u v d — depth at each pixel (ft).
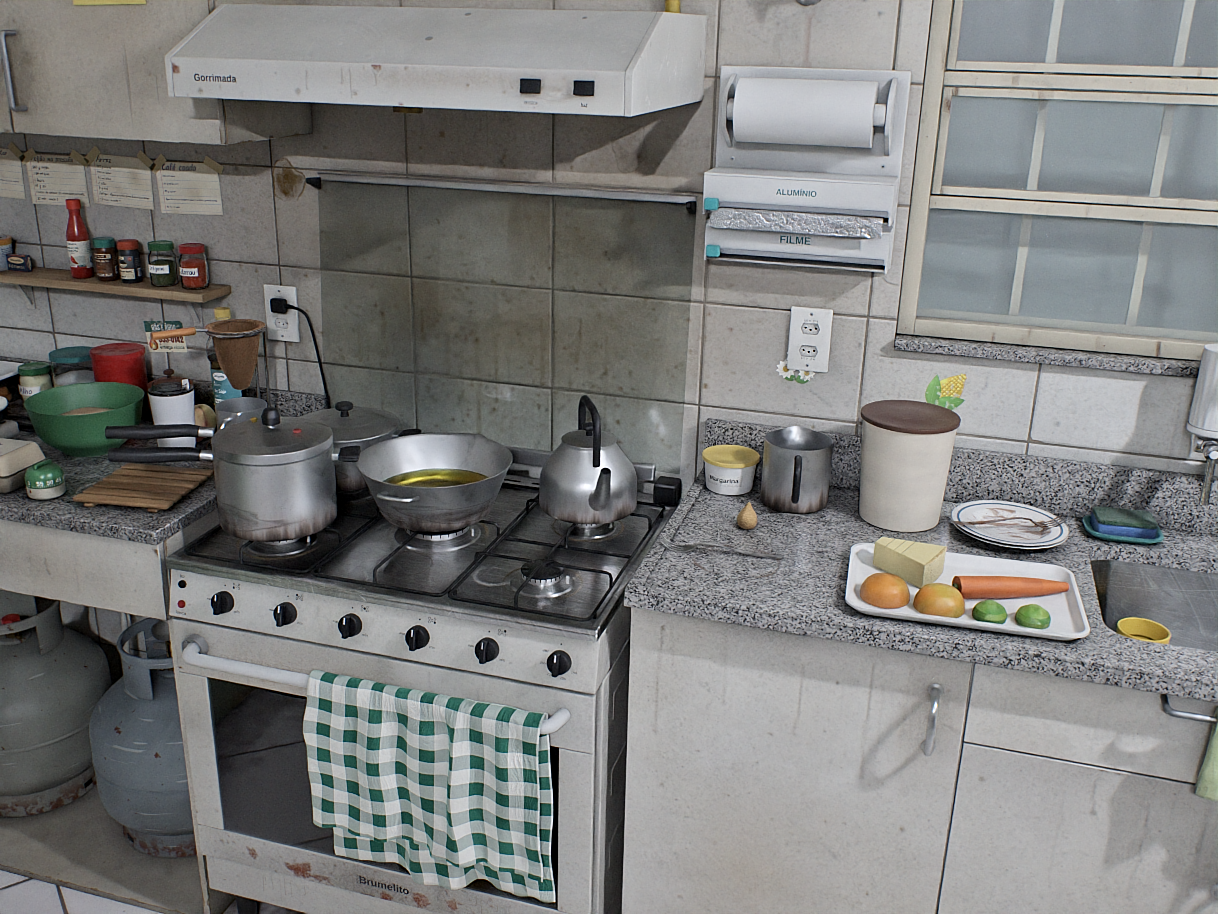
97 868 7.801
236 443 6.227
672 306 7.060
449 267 7.416
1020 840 5.585
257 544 6.569
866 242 6.338
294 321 7.859
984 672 5.357
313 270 7.717
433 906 6.608
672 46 5.789
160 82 6.486
